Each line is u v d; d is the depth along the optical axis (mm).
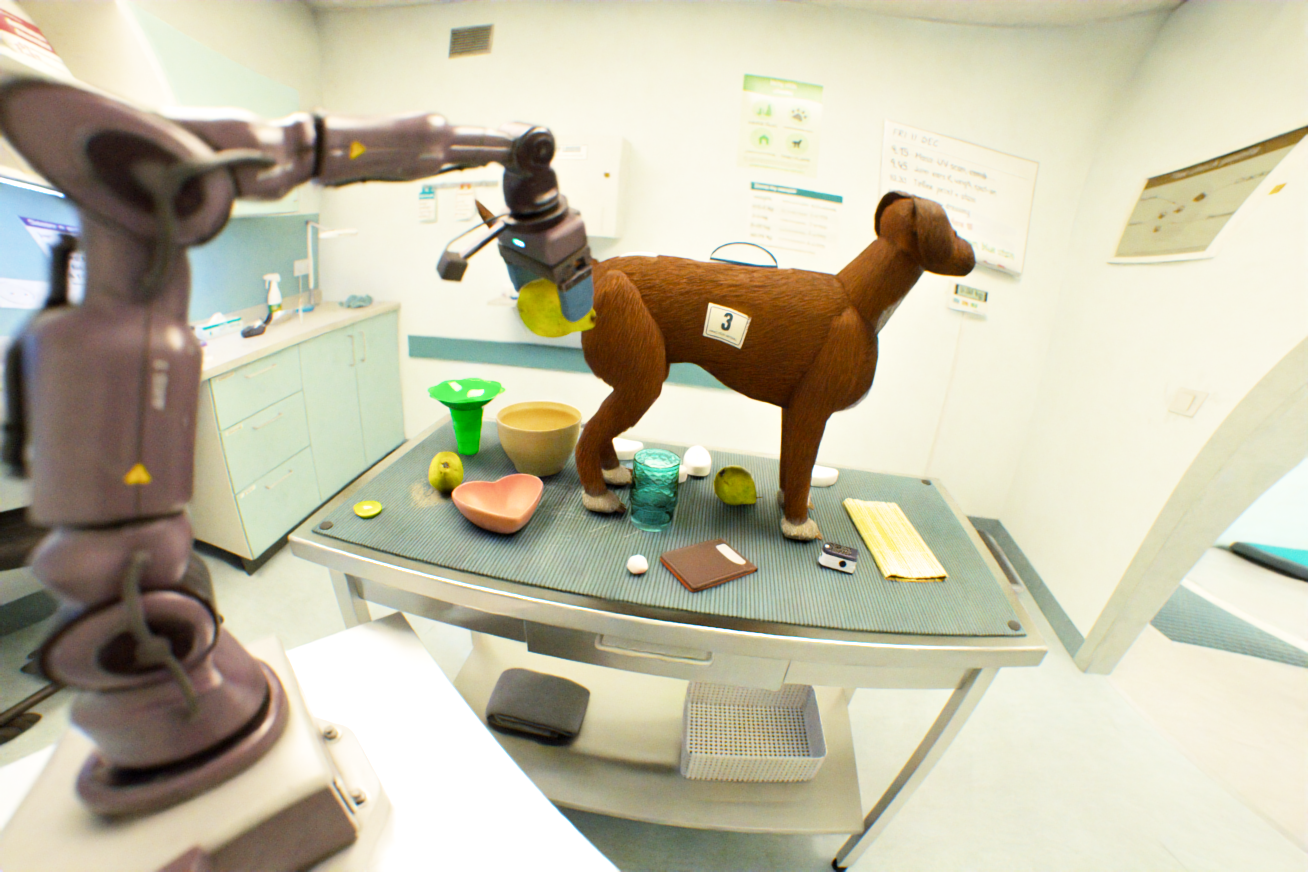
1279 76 1287
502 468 994
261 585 1699
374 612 1715
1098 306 1726
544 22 1895
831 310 706
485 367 2625
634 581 718
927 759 766
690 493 969
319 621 1608
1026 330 2136
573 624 672
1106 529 1592
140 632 245
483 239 469
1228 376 1216
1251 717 1446
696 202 2182
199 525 1681
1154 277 1453
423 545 740
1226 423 1199
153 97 1311
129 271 220
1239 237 1252
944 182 1939
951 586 740
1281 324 1146
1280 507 2428
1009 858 988
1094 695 1460
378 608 1738
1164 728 1353
